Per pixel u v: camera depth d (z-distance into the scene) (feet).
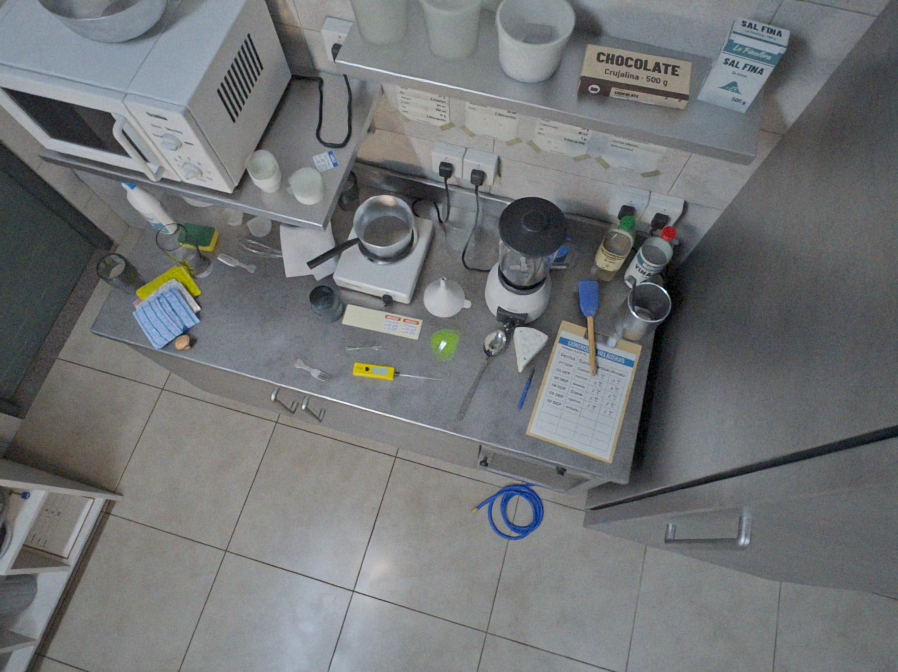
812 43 3.165
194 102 3.333
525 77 3.295
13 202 7.100
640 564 7.175
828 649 6.848
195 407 7.840
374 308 5.246
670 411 4.612
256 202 4.033
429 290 5.218
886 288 2.248
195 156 3.643
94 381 7.959
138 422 7.762
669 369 4.953
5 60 3.380
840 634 6.905
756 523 3.366
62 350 8.114
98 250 8.677
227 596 7.017
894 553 3.061
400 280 5.118
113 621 6.909
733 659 6.808
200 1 3.552
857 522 2.614
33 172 7.046
